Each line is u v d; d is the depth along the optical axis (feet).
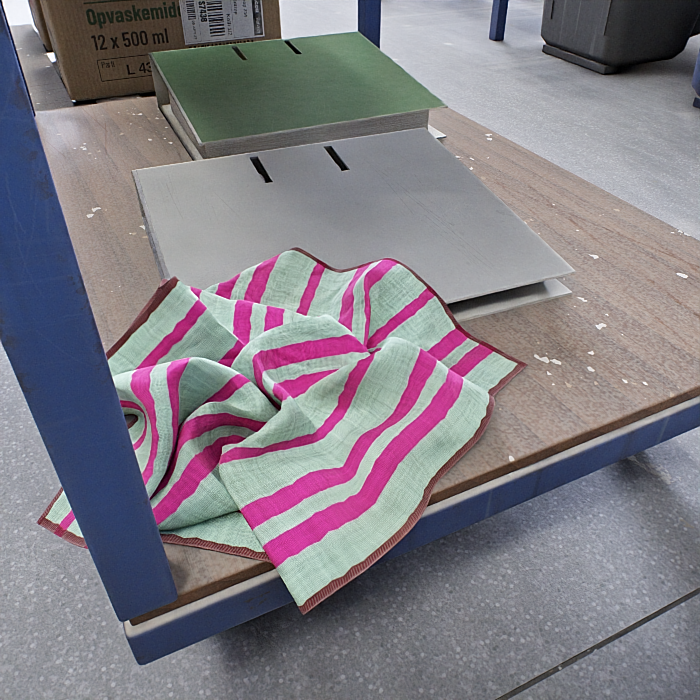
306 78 2.845
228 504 1.190
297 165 2.148
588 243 2.043
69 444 0.808
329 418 1.409
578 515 2.011
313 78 2.849
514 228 1.916
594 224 2.145
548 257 1.815
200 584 1.107
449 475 1.295
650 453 2.214
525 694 1.588
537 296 1.791
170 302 1.425
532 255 1.819
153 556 0.990
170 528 1.176
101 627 1.729
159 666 1.646
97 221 2.178
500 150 2.666
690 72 5.896
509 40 6.881
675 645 1.683
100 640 1.701
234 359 1.460
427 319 1.598
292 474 1.228
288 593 1.209
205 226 1.868
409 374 1.372
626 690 1.594
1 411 2.393
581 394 1.483
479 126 2.894
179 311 1.435
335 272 1.722
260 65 2.927
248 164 2.142
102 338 1.660
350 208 1.965
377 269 1.588
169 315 1.441
